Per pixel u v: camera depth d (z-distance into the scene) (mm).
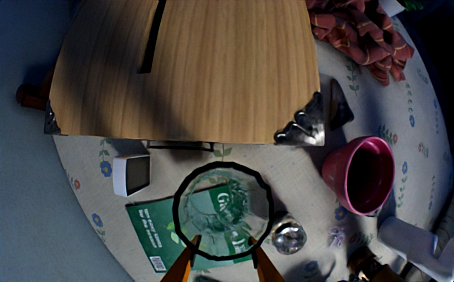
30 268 121
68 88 115
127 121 111
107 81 114
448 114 841
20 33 302
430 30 810
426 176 348
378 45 296
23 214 194
